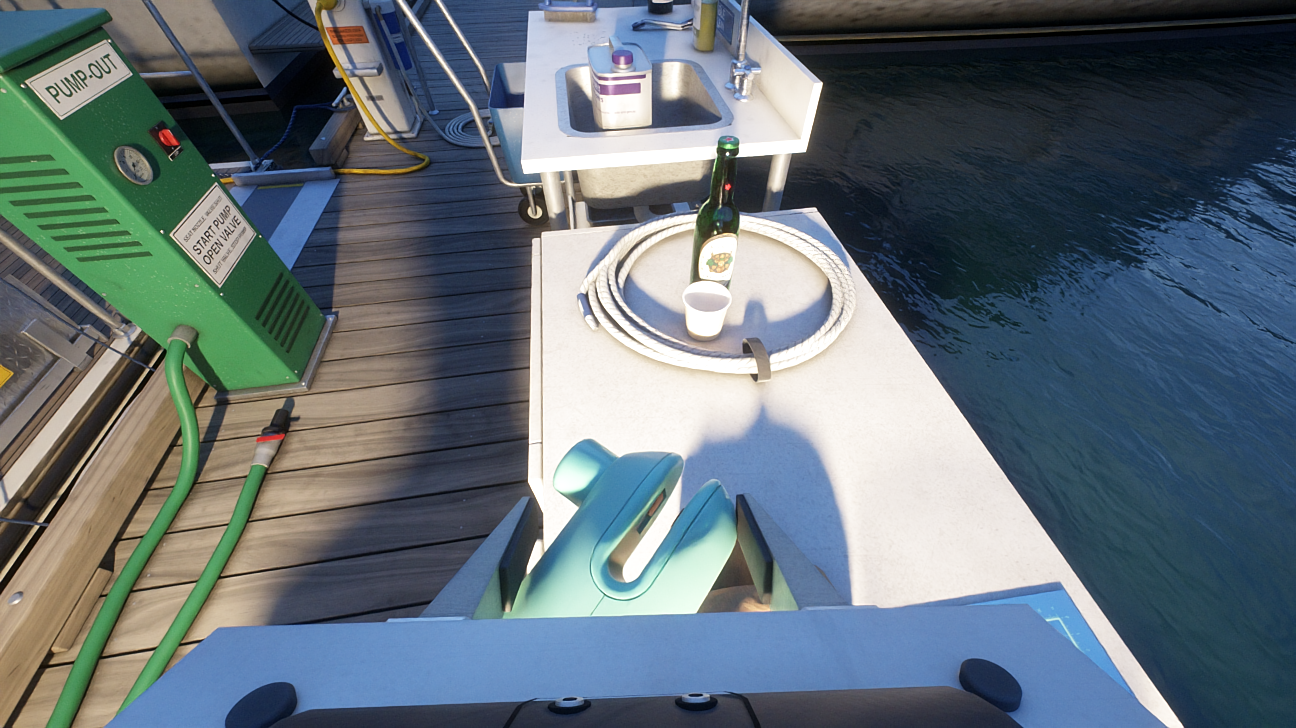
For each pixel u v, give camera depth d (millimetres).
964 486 482
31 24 947
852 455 505
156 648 1051
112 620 1100
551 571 117
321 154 2445
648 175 917
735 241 577
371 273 1968
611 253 681
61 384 1582
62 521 1142
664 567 114
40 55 915
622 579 139
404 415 1503
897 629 64
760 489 480
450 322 1777
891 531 452
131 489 1256
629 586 112
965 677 55
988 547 442
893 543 444
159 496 1322
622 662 59
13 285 1464
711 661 59
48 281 1933
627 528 120
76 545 1116
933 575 426
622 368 585
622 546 127
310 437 1448
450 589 96
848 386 567
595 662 59
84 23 984
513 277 1950
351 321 1781
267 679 56
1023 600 409
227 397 1525
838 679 57
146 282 1197
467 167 2564
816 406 547
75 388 1576
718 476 489
